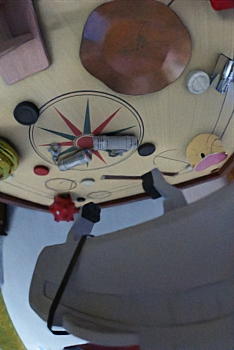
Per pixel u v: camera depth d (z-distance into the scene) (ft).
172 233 0.165
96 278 0.186
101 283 0.174
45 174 0.752
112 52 0.250
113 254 0.203
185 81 0.344
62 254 0.286
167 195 0.250
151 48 0.242
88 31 0.168
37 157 0.623
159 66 0.298
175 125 0.566
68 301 0.181
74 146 0.608
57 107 0.391
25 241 2.384
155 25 0.172
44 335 1.140
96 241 0.249
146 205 1.897
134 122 0.526
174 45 0.223
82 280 0.198
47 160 0.667
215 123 0.560
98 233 1.961
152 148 0.681
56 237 2.169
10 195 1.044
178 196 0.224
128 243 0.200
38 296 0.213
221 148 0.596
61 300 0.191
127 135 0.591
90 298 0.167
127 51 0.250
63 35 0.177
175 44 0.219
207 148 0.600
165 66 0.292
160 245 0.165
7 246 2.547
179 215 0.176
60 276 0.237
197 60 0.263
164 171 1.063
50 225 2.313
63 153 0.641
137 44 0.231
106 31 0.188
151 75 0.325
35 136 0.487
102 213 2.072
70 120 0.460
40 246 2.205
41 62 0.217
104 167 0.849
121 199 1.613
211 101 0.425
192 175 1.289
